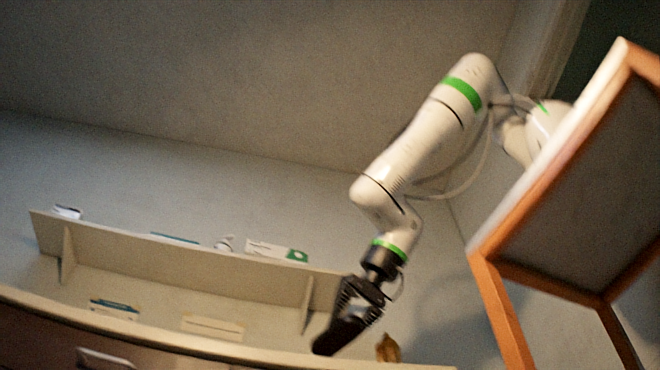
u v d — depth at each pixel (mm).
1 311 664
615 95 395
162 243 1313
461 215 2159
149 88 2097
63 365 627
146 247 1325
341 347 907
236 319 1384
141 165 1998
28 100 2102
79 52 1960
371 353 1384
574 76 2032
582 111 435
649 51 1904
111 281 1368
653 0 1726
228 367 734
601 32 1874
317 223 1941
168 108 2166
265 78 2081
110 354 682
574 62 1986
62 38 1907
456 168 2332
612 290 605
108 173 1878
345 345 902
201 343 743
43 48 1929
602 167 477
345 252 1813
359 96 2137
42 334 662
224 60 2023
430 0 1847
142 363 689
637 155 465
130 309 1293
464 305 1678
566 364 1114
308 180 2231
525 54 1730
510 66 1862
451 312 1630
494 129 1074
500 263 544
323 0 1858
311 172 2305
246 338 1328
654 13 1769
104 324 712
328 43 1979
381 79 2083
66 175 1782
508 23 1891
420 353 1422
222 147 2305
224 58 2017
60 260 1369
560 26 1489
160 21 1895
